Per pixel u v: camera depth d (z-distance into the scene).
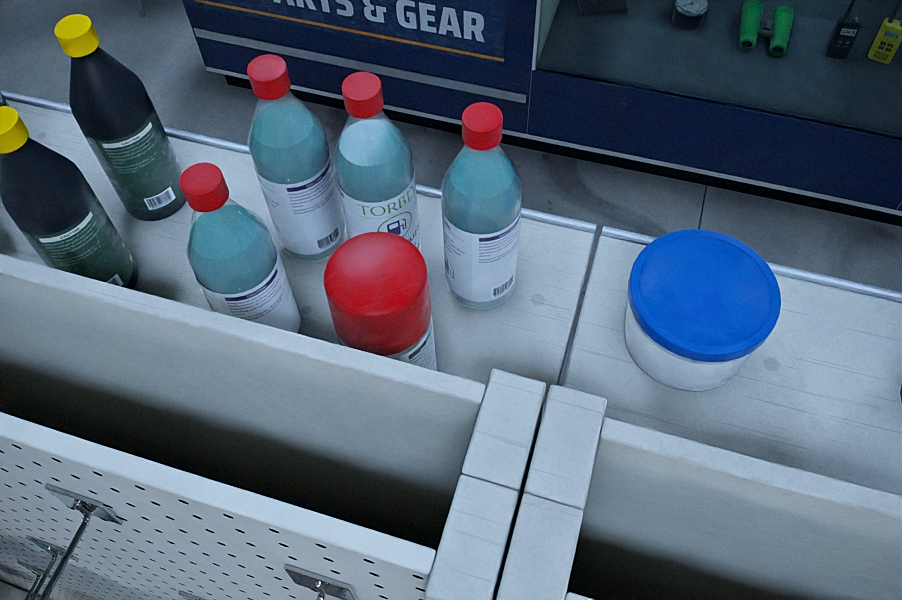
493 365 0.688
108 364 0.565
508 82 2.242
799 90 2.107
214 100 2.661
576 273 0.735
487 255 0.646
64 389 0.649
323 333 0.710
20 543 0.838
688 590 0.580
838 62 2.158
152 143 0.715
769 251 2.273
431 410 0.460
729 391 0.669
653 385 0.673
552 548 0.390
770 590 0.530
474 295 0.696
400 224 0.676
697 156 2.254
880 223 2.312
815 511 0.414
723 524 0.464
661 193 2.396
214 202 0.544
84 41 0.628
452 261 0.673
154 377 0.558
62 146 0.839
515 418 0.426
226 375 0.513
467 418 0.453
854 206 2.296
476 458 0.415
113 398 0.627
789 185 2.238
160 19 2.885
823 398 0.662
